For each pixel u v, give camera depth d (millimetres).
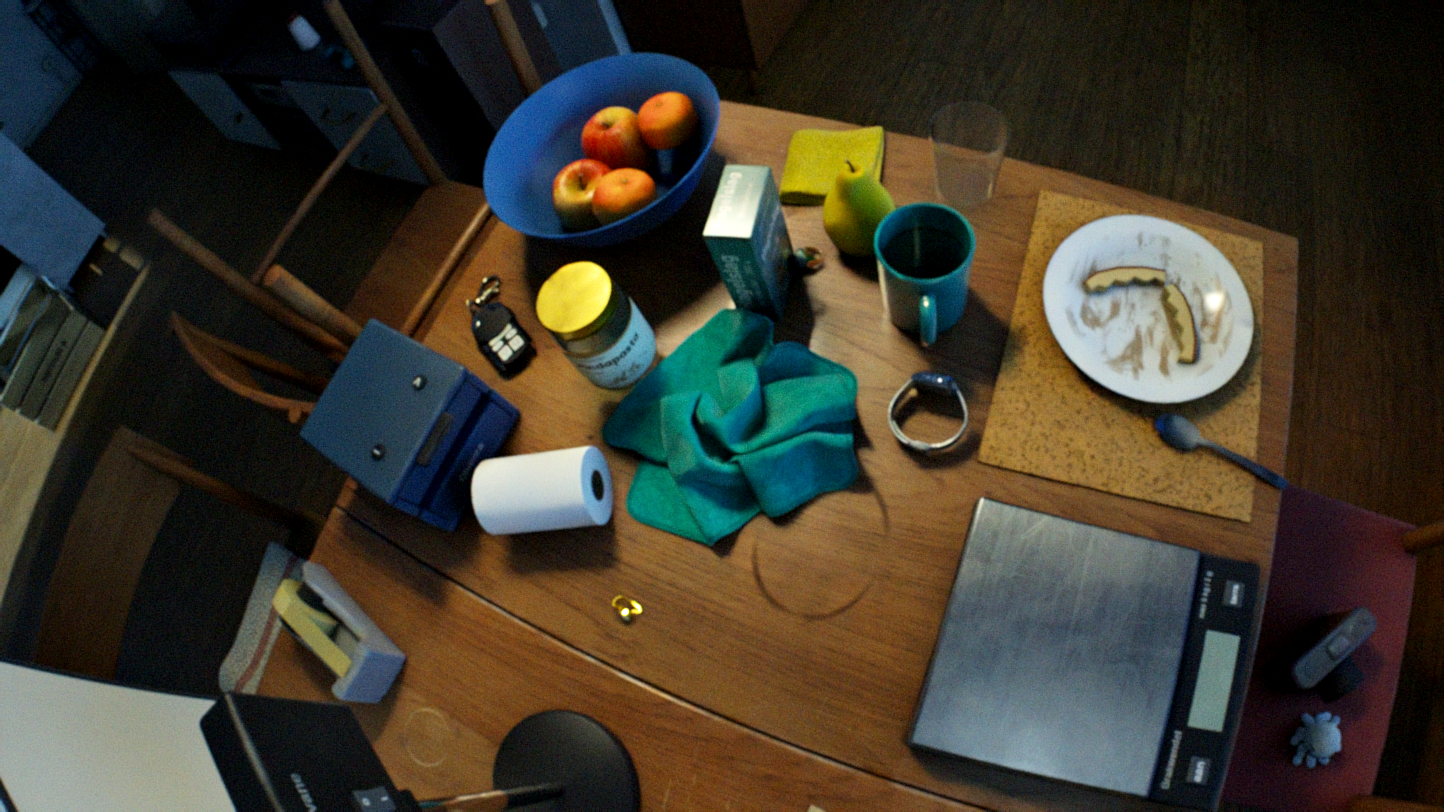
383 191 1815
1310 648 671
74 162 2293
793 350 618
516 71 756
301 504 1357
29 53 2332
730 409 596
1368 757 658
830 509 565
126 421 1493
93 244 1923
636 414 584
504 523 520
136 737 285
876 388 613
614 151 671
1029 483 566
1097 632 476
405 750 471
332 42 1334
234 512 1348
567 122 711
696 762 473
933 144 742
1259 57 1871
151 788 252
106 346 1645
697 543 556
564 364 640
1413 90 1809
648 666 509
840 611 525
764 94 1858
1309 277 1503
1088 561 501
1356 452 1298
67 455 1443
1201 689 458
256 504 785
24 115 2439
